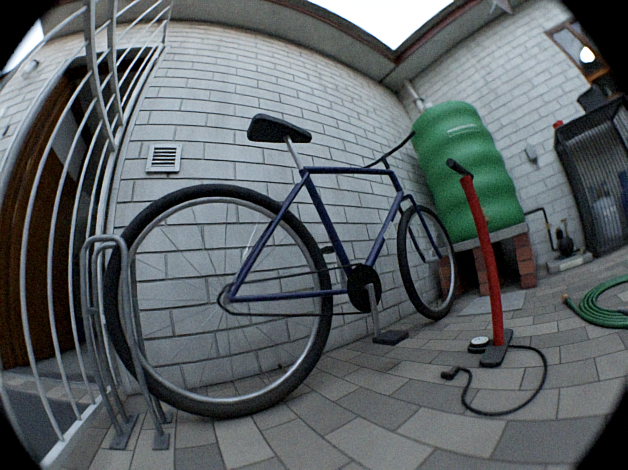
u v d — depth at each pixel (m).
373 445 0.269
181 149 0.793
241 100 1.023
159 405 0.360
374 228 1.267
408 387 0.448
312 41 1.530
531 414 0.142
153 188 0.700
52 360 0.487
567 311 0.346
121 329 0.346
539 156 1.036
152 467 0.173
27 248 0.480
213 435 0.334
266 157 1.007
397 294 1.231
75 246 1.664
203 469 0.212
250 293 0.807
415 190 1.698
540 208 0.898
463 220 1.216
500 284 1.160
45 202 0.666
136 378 0.325
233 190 0.567
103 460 0.120
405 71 1.944
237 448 0.295
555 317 0.376
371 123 1.650
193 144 0.827
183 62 0.881
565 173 0.810
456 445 0.189
